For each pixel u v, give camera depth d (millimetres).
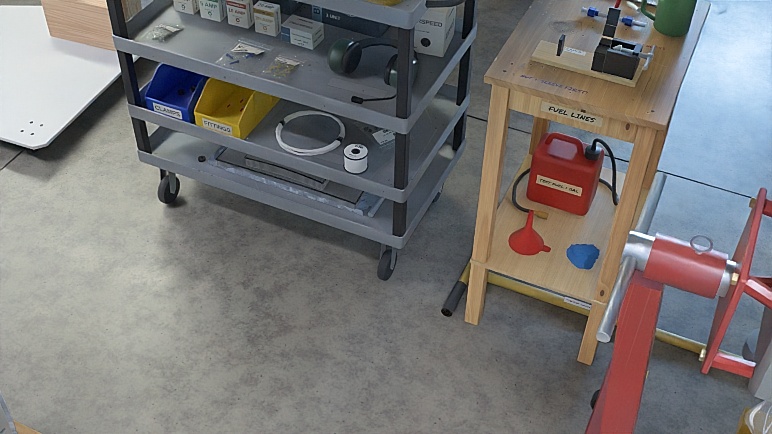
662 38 2013
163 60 2338
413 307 2493
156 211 2749
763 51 3423
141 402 2258
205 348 2382
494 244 2333
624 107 1828
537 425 2227
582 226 2384
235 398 2271
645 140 1849
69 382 2297
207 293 2518
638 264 1465
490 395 2289
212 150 2693
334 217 2445
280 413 2242
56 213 2737
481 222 2196
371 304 2498
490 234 2218
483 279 2323
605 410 1730
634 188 1938
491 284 2557
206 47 2396
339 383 2309
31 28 3320
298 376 2322
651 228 2726
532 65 1928
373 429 2213
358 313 2475
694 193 2841
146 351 2371
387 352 2381
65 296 2502
